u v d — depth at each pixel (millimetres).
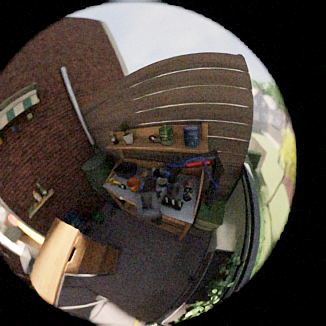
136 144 865
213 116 455
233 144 448
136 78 578
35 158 876
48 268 229
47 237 528
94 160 1352
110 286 565
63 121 1143
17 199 594
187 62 312
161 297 326
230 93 275
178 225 961
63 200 1278
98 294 401
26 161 756
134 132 947
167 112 652
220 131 477
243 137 361
